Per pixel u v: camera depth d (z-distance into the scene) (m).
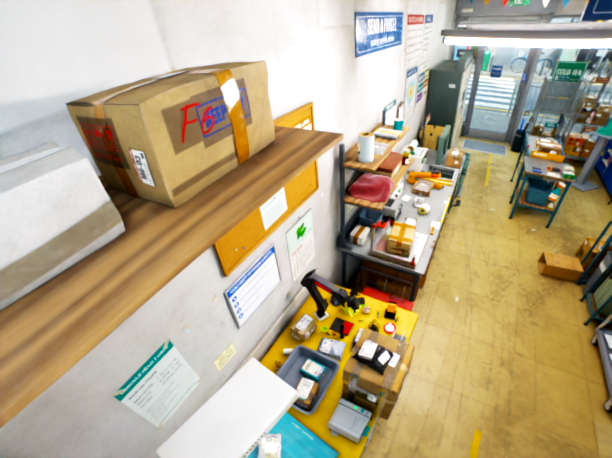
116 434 1.036
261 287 1.699
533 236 3.658
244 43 1.090
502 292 3.005
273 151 0.745
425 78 3.971
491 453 1.868
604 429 1.887
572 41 1.237
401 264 2.322
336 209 2.368
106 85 0.720
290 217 1.783
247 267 1.540
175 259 0.444
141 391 1.103
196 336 1.327
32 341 0.334
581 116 4.571
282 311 2.032
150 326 1.078
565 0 3.632
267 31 1.173
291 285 2.042
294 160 0.689
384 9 2.150
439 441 1.978
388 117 2.913
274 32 1.211
